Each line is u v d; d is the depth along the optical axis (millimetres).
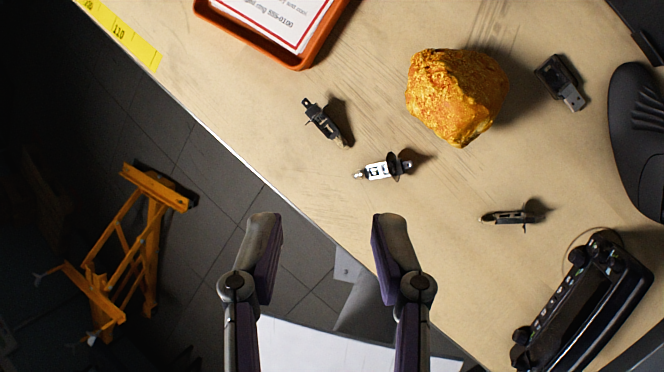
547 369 184
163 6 266
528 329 235
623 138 163
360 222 262
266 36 239
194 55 269
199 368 1863
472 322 254
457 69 165
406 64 217
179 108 1341
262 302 101
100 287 1193
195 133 1345
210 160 1356
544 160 202
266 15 231
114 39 298
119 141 1533
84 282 1215
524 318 237
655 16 136
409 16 206
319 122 238
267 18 231
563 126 191
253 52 251
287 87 250
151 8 271
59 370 1452
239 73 260
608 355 216
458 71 164
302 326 440
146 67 291
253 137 272
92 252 1253
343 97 238
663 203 140
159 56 282
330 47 230
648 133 143
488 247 233
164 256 1641
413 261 100
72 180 1811
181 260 1599
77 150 1706
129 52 294
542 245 218
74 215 1912
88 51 1462
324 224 273
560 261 215
